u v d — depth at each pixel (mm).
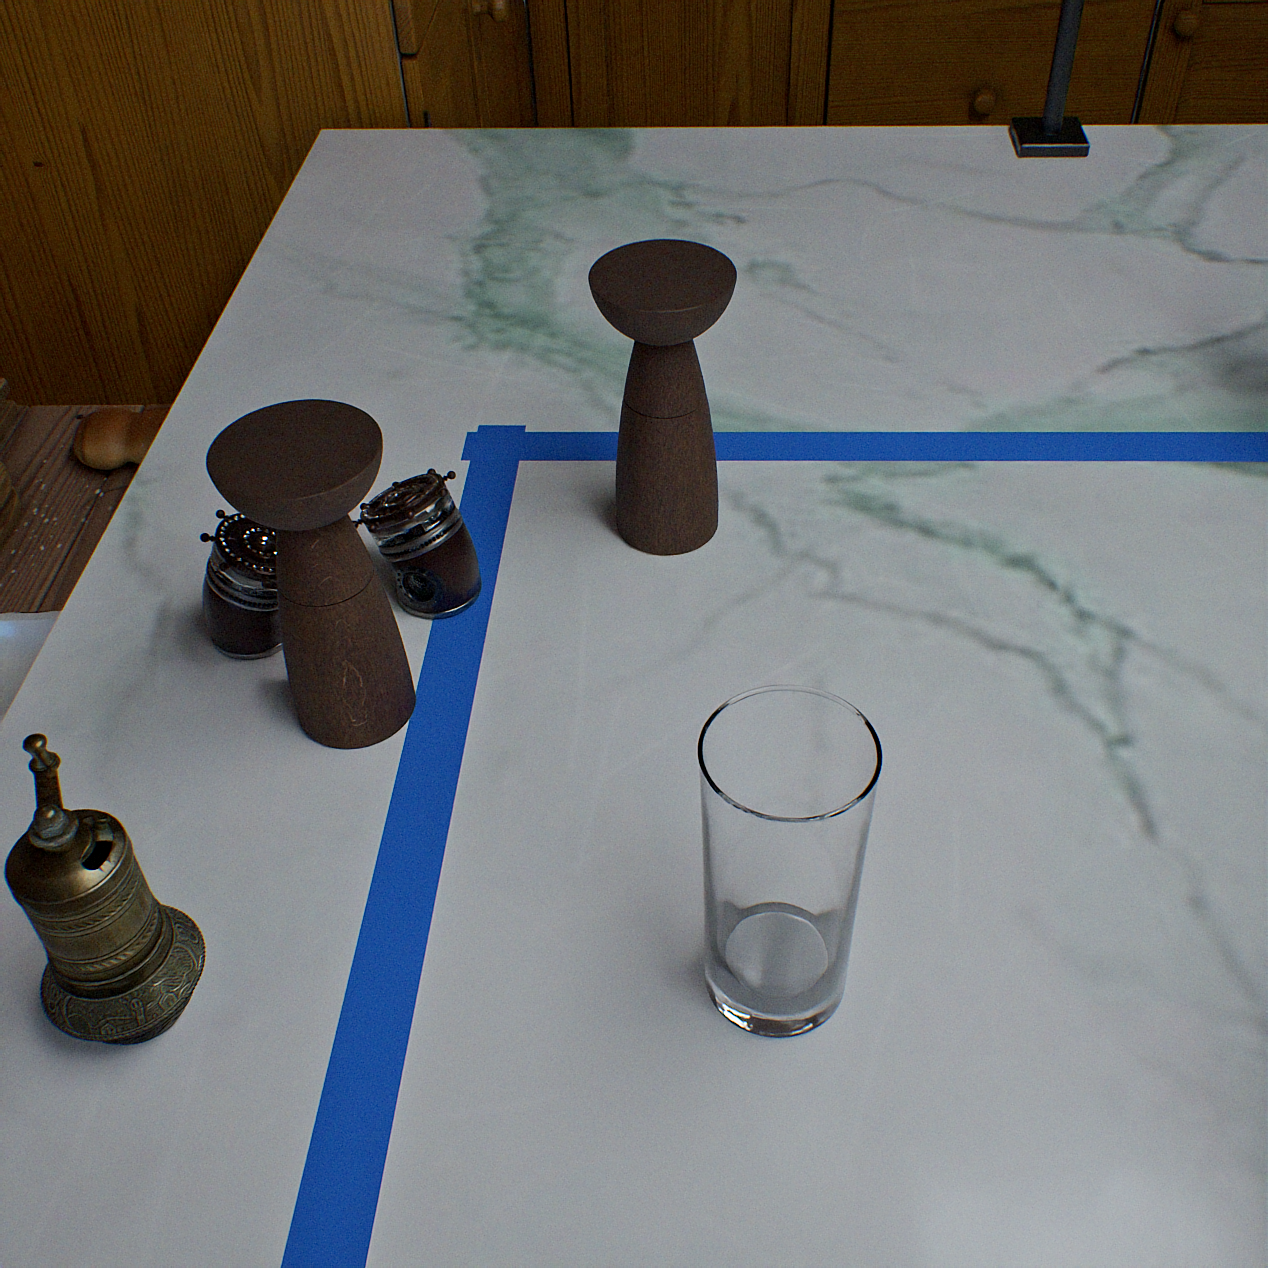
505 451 907
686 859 658
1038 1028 587
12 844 675
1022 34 2144
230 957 624
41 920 531
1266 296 1026
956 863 652
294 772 705
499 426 928
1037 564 809
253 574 724
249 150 1395
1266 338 984
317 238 1136
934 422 918
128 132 1386
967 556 816
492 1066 581
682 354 750
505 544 836
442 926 633
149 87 1354
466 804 686
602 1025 593
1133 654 752
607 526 846
